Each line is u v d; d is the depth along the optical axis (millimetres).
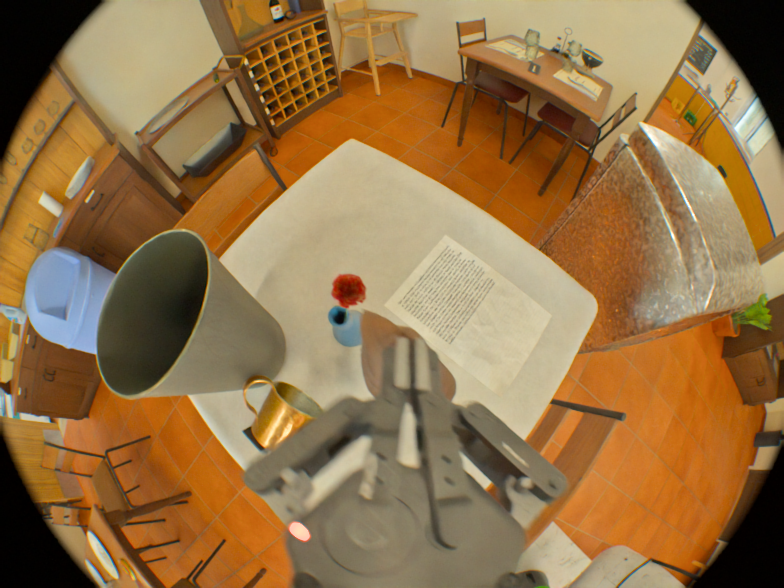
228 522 951
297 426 369
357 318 451
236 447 446
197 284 374
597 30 682
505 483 83
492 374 484
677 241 421
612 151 608
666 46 394
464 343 506
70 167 596
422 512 69
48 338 419
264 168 639
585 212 846
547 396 455
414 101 1856
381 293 545
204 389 289
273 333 429
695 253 358
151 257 272
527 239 1405
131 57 525
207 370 257
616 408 1071
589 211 818
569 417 1091
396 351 141
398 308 533
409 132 1713
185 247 284
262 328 376
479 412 102
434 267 557
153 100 900
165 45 662
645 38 471
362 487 71
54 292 453
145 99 841
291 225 608
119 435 1078
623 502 857
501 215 1459
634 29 478
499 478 91
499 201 1491
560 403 526
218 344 256
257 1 851
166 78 862
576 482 322
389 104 1850
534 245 1392
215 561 827
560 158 1151
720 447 751
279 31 997
